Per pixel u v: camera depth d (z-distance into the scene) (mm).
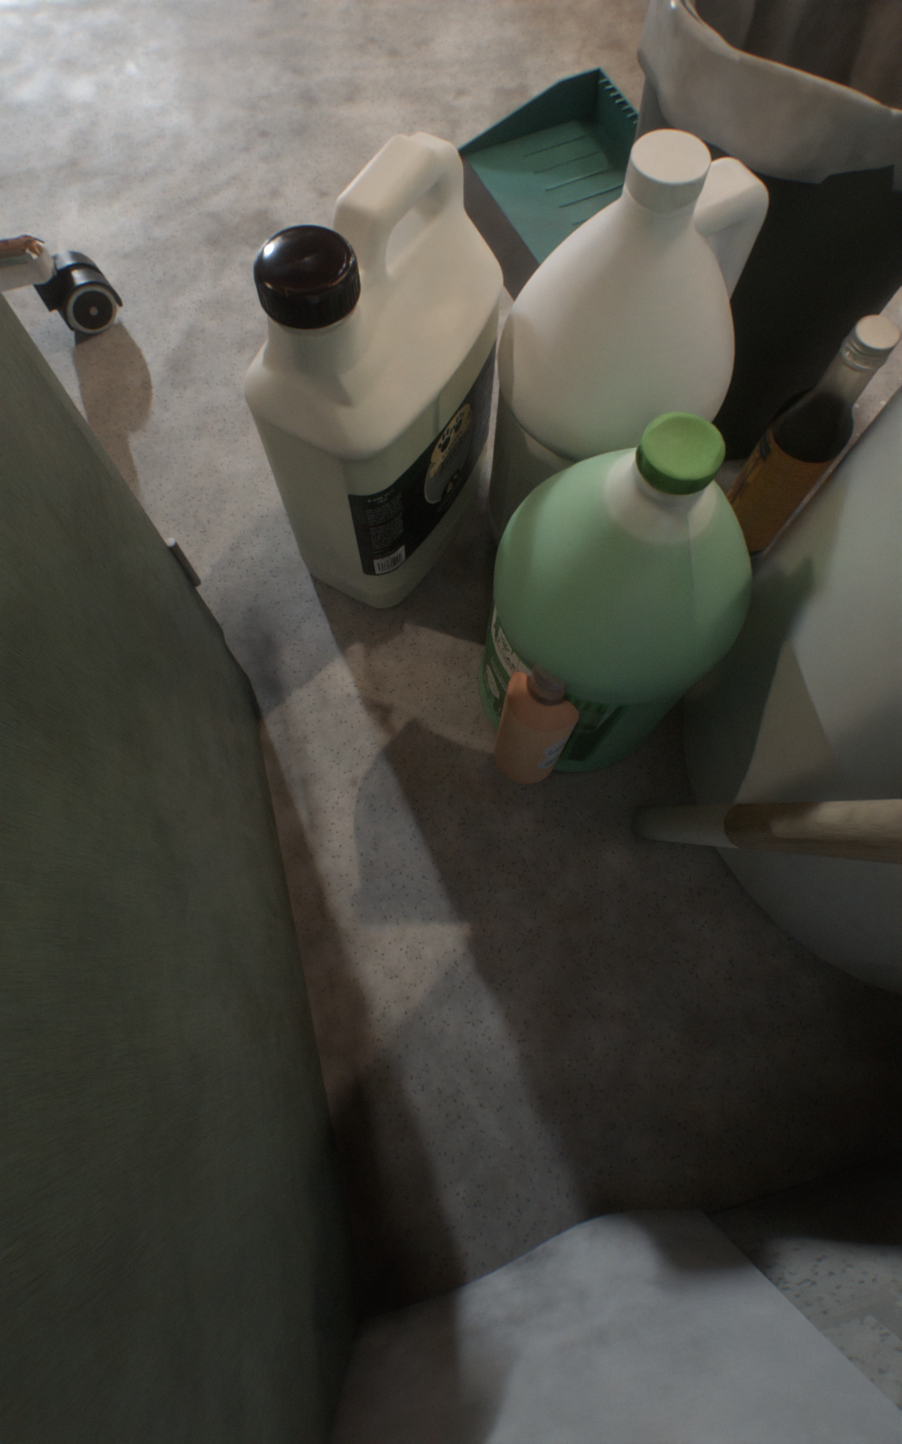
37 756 204
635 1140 477
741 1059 493
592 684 389
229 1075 300
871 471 322
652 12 425
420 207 429
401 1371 361
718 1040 497
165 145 814
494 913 527
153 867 272
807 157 397
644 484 321
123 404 689
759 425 615
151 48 873
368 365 402
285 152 808
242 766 479
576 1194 467
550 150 800
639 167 344
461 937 521
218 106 836
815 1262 373
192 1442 196
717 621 370
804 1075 489
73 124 827
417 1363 364
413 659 596
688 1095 486
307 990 510
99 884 223
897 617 291
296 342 374
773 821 336
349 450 419
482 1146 476
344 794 558
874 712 316
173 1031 253
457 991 509
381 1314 426
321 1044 498
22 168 803
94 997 203
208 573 625
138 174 798
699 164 344
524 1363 341
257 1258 280
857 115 374
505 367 449
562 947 518
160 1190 213
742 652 446
